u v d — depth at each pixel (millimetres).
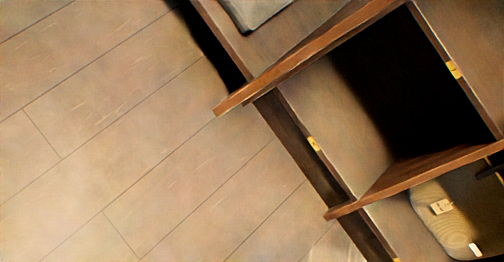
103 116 1667
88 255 1569
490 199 1820
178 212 1708
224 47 1754
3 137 1534
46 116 1595
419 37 1999
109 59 1710
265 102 1873
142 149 1698
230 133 1839
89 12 1713
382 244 1909
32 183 1543
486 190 1816
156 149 1718
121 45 1736
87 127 1639
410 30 2002
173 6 1842
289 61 1620
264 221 1829
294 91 1814
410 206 1928
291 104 1799
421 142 1917
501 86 1571
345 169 1840
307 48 1576
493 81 1561
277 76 1659
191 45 1842
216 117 1829
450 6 1546
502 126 1540
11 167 1528
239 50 1749
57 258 1532
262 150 1879
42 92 1604
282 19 1845
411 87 2042
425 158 1774
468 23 1564
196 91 1816
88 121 1644
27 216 1520
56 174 1575
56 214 1554
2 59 1574
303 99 1823
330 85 1883
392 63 2025
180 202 1717
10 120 1551
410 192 1918
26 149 1554
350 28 1495
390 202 1893
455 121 1880
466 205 1846
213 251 1732
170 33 1817
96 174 1623
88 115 1648
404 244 1883
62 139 1601
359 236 1938
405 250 1880
